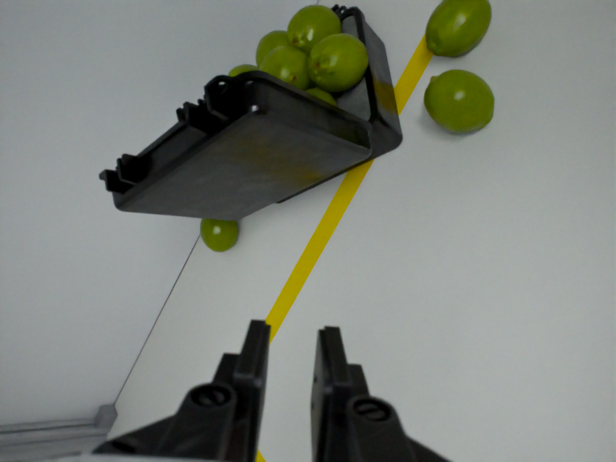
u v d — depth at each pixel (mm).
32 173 544
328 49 423
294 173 421
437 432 390
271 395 538
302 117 330
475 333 389
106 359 742
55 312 647
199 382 642
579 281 344
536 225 377
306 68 459
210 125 321
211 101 298
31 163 539
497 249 394
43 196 564
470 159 435
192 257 740
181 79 603
